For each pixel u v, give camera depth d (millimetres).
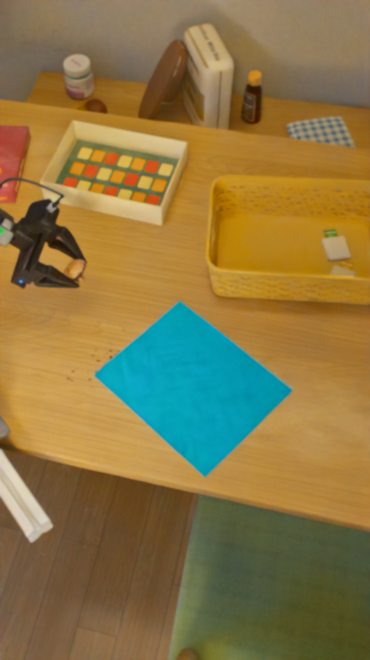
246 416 1141
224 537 1305
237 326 1232
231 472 1096
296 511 1063
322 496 1069
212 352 1206
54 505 1817
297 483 1081
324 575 1260
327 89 1949
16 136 1459
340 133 1841
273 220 1346
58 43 2043
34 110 1545
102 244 1342
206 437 1126
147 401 1165
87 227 1366
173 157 1442
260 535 1302
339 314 1233
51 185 1362
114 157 1449
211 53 1672
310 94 1977
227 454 1110
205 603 1249
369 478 1079
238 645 1210
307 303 1249
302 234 1325
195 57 1695
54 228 1183
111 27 1952
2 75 2201
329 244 1295
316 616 1225
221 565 1279
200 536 1312
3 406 1177
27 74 2172
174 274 1297
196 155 1449
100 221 1372
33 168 1455
